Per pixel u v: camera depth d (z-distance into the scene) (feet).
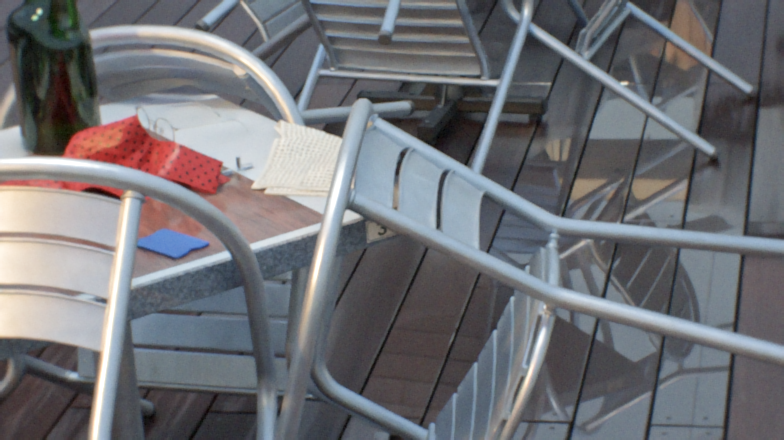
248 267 8.720
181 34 10.646
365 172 9.225
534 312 9.443
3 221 8.297
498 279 9.100
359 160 9.245
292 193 9.537
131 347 10.018
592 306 9.092
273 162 9.910
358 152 9.107
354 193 8.951
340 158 9.028
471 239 9.225
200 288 8.849
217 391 11.514
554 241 9.899
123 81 11.207
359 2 16.085
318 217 9.258
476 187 9.881
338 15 16.327
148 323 11.616
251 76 10.691
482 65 16.256
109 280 8.239
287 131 10.281
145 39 10.711
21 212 8.302
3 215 8.304
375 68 16.743
